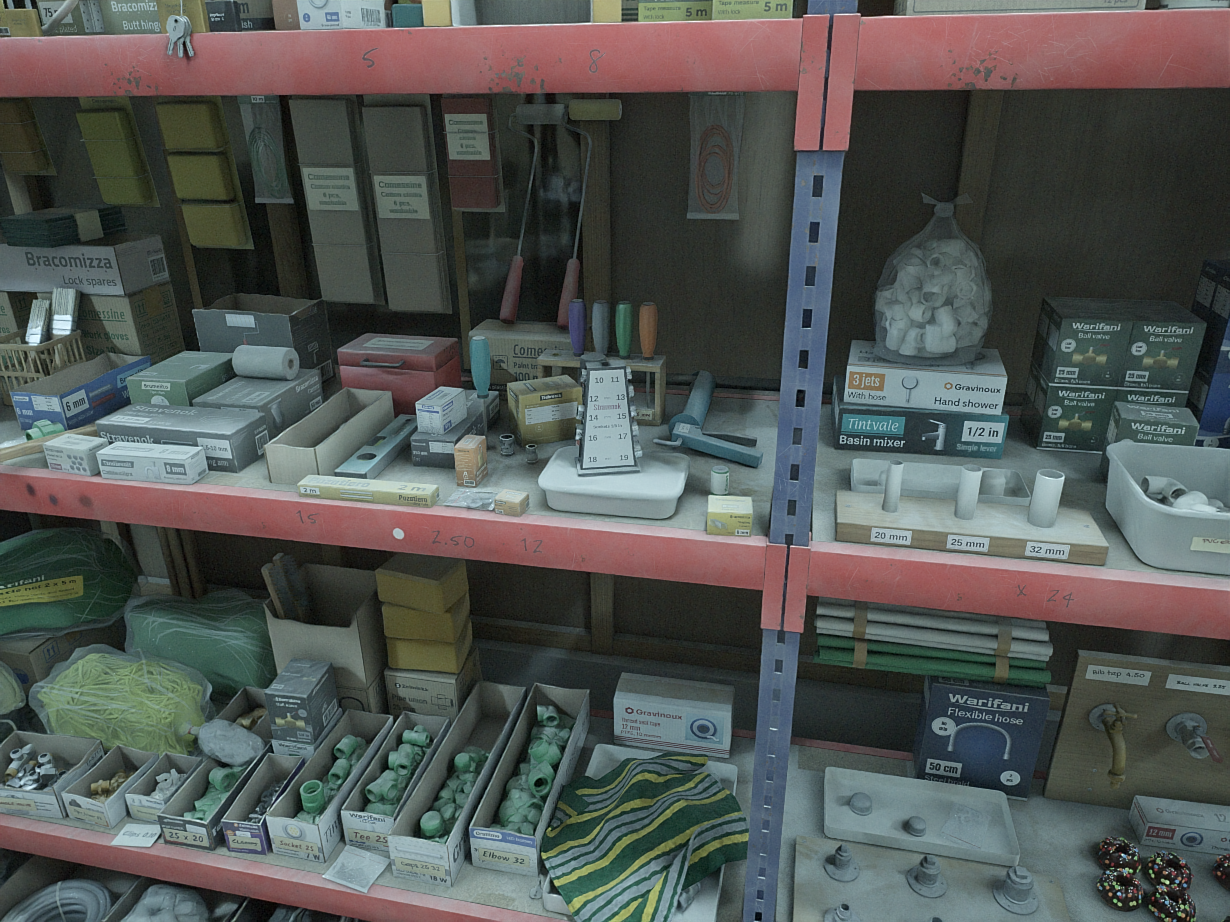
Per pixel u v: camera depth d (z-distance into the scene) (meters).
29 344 1.649
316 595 2.125
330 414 1.535
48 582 2.082
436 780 1.847
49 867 2.132
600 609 2.257
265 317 1.679
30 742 1.954
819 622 1.795
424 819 1.708
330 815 1.719
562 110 1.789
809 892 1.615
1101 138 1.630
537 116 1.802
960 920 1.558
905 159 1.715
